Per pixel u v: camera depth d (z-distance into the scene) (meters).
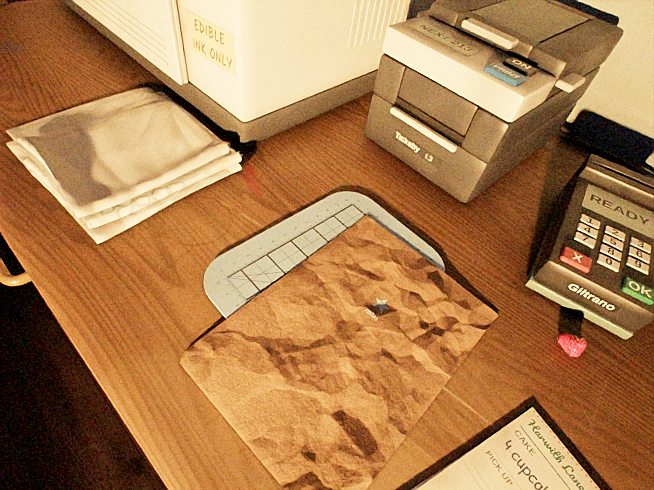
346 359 0.274
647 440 0.267
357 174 0.410
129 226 0.326
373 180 0.407
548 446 0.254
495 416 0.265
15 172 0.354
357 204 0.377
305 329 0.285
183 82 0.414
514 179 0.438
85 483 0.836
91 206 0.316
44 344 1.013
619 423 0.272
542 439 0.257
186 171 0.359
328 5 0.369
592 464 0.252
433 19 0.382
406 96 0.381
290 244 0.336
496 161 0.364
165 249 0.320
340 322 0.292
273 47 0.353
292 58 0.377
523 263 0.358
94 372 0.253
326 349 0.277
